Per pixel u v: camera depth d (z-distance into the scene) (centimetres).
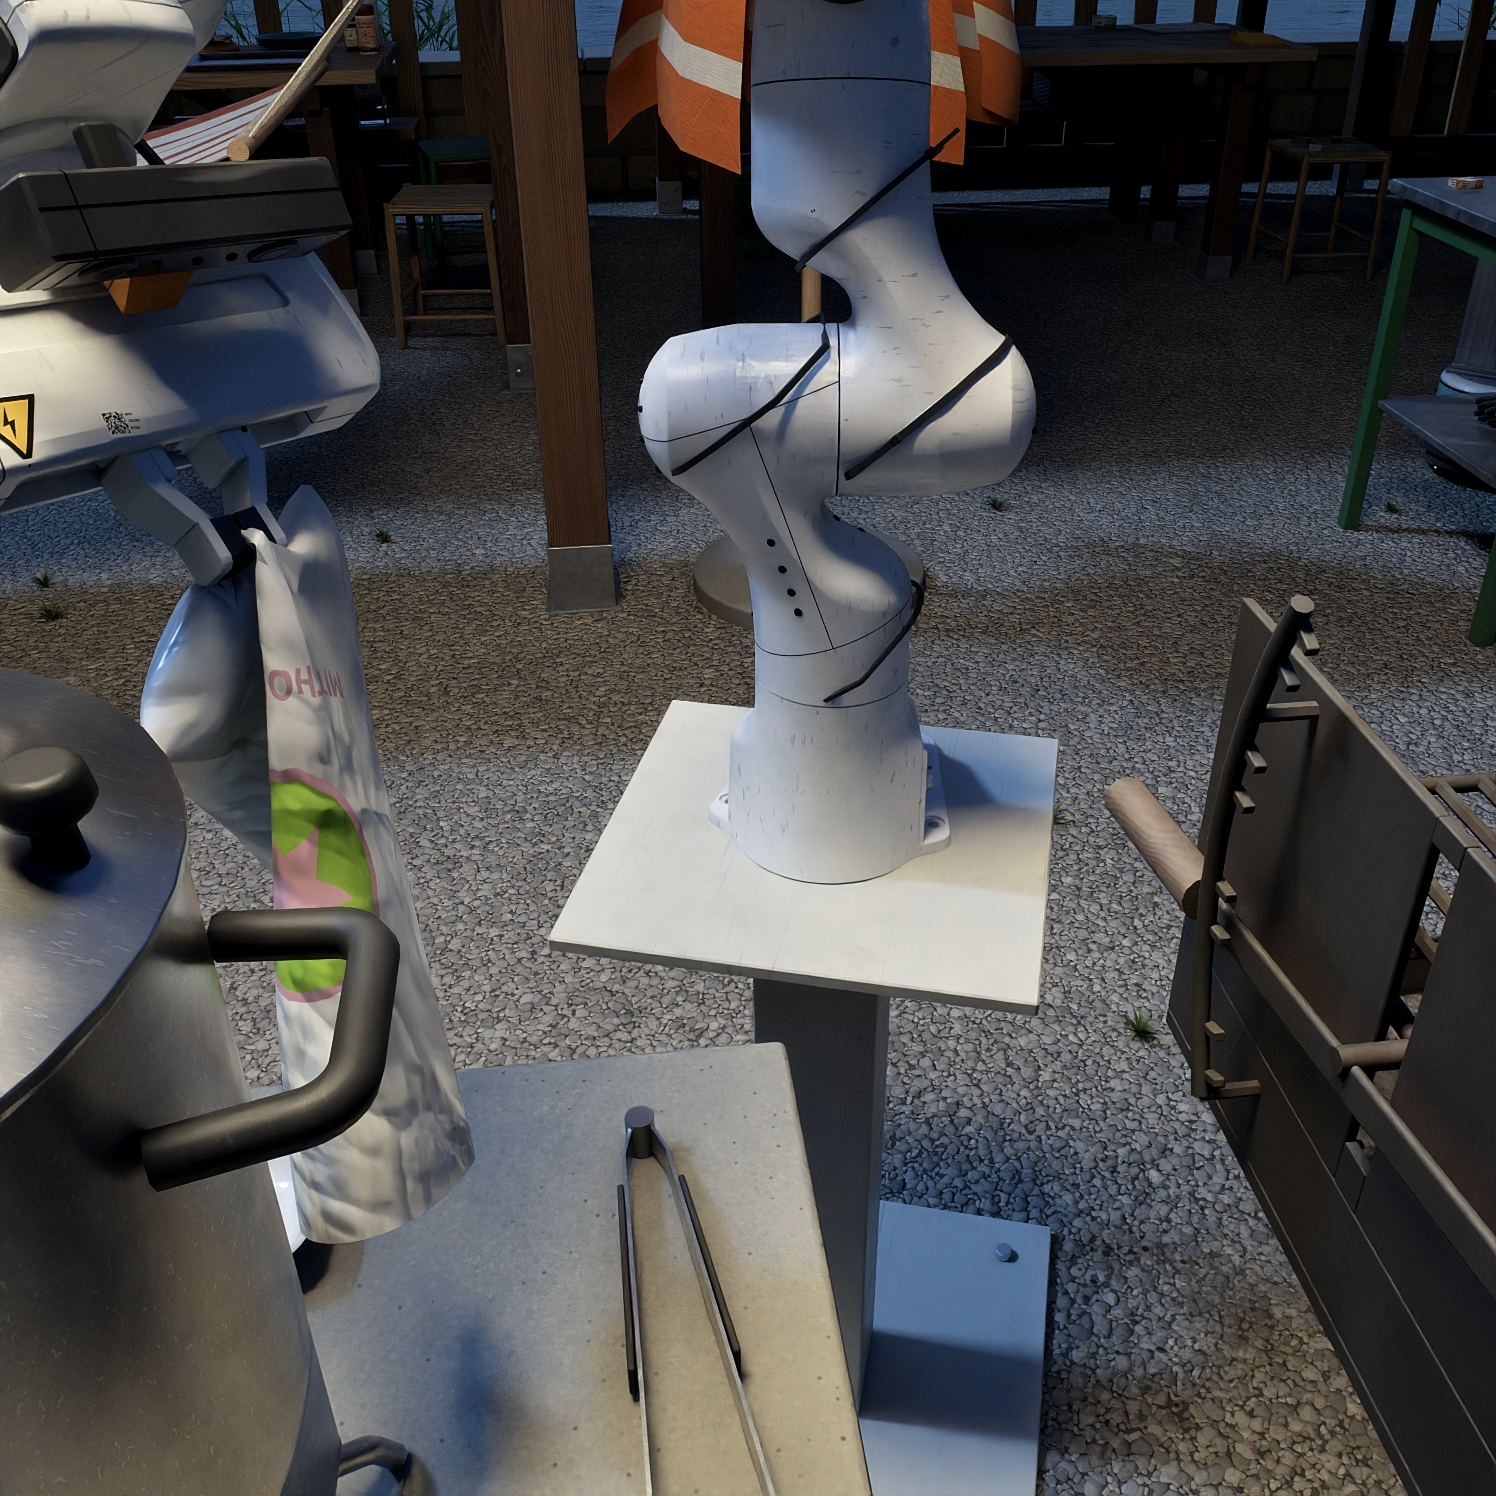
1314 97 652.3
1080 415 392.6
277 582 51.2
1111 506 339.5
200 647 51.0
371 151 545.1
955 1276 157.3
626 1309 68.6
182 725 50.4
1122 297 492.0
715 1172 78.6
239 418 52.1
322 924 38.9
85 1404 32.6
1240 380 416.8
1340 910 63.9
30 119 47.2
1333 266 525.9
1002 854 110.4
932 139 231.3
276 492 351.3
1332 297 490.8
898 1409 144.0
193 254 47.0
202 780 54.8
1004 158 612.0
